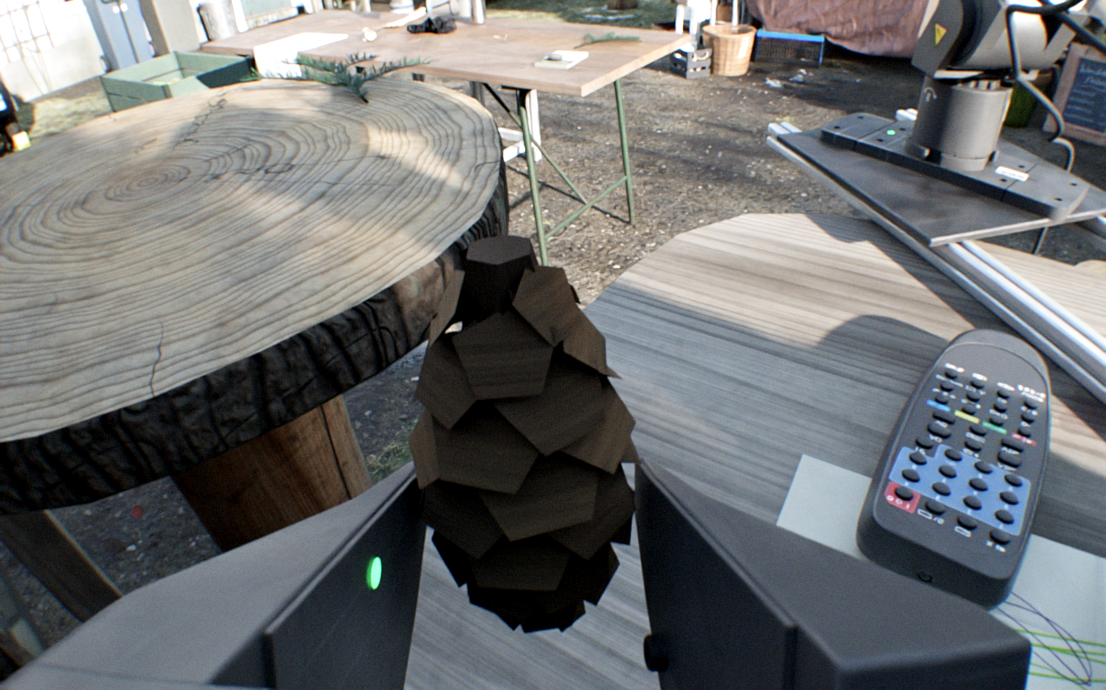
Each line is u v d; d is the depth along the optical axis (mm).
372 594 85
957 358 288
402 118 568
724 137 3323
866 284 383
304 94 662
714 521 87
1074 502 243
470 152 488
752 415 298
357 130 548
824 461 273
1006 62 376
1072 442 269
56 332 316
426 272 350
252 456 567
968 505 219
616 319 366
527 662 209
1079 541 228
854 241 426
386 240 377
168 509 1486
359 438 1663
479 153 485
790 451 279
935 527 213
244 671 51
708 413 301
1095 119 3112
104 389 275
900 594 62
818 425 290
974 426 249
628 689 200
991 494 223
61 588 904
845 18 4110
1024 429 246
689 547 88
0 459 250
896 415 292
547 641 215
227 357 290
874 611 59
